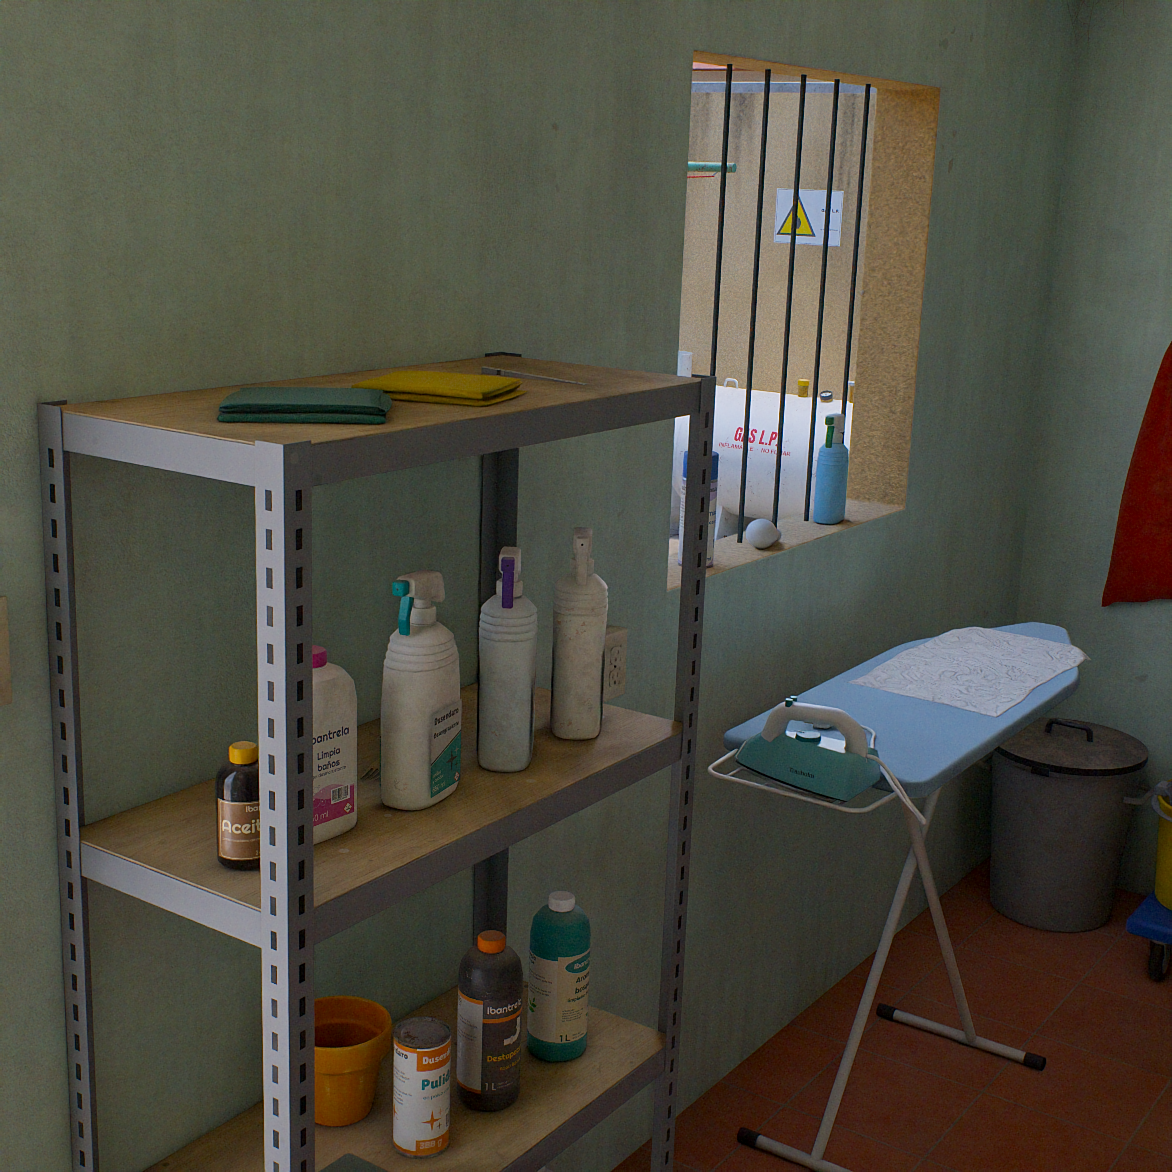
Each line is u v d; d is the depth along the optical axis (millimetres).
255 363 1994
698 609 2252
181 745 2001
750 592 3153
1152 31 3971
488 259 2328
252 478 1580
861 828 3803
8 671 1735
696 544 2218
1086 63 4072
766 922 3465
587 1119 2244
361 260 2116
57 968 1900
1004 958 3992
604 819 2850
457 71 2206
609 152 2526
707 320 8481
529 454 2488
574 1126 2218
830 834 3662
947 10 3436
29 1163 1915
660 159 2645
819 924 3697
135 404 1784
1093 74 4068
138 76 1782
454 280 2275
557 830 2732
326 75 2010
